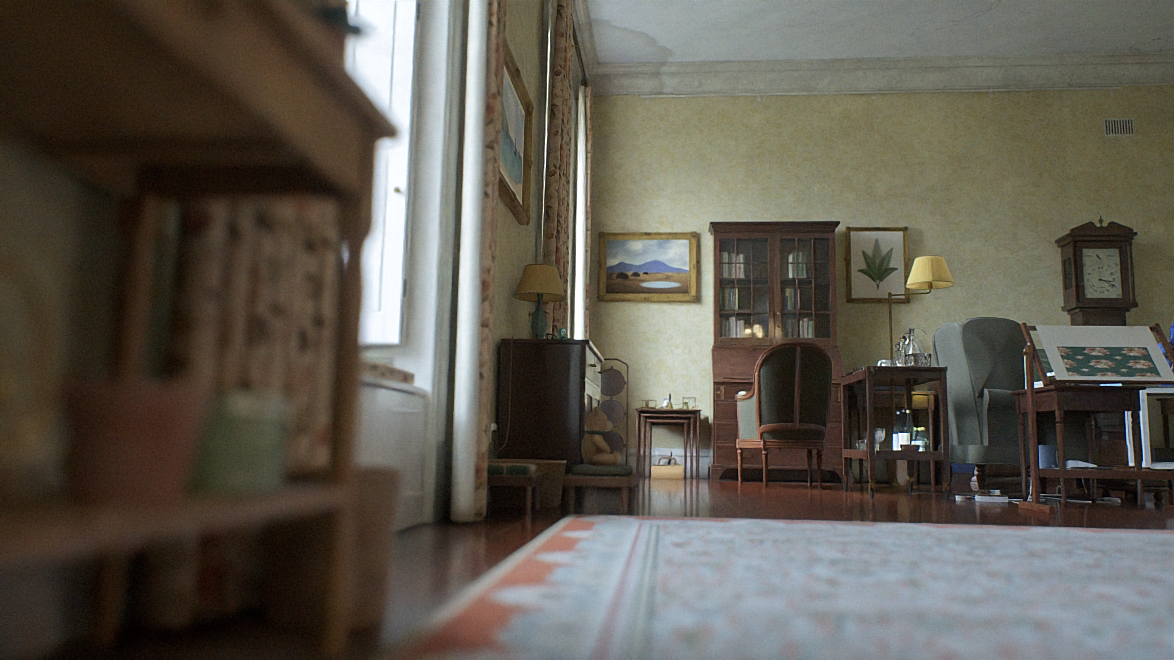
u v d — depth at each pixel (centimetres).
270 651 112.3
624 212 736.8
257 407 98.7
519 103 455.8
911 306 704.0
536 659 108.9
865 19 649.4
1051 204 704.7
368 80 299.8
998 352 489.4
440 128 304.7
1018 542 256.8
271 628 125.7
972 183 712.9
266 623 128.9
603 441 343.7
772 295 686.8
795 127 733.1
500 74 329.7
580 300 670.1
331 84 105.2
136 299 119.6
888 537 263.7
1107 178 703.4
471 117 300.6
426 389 290.8
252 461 97.8
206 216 128.0
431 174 302.7
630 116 747.9
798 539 253.2
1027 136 714.0
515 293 444.5
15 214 107.7
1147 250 692.8
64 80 82.9
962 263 704.9
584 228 679.8
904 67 717.8
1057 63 705.8
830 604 150.6
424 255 298.9
